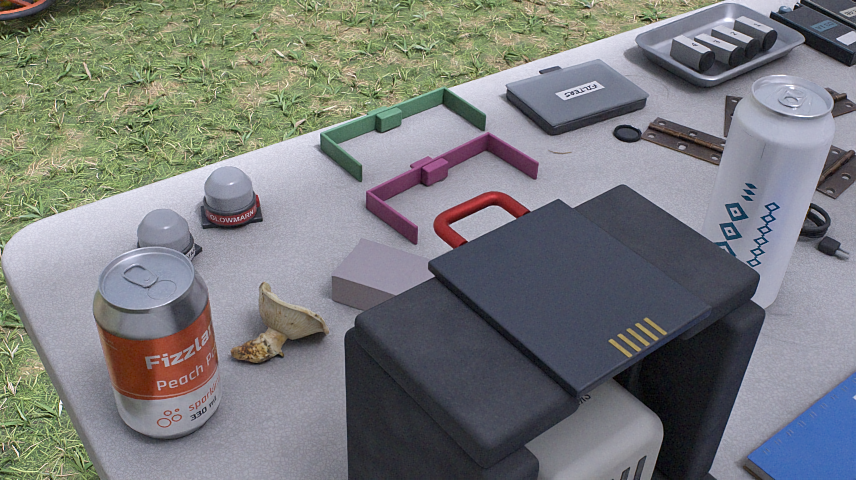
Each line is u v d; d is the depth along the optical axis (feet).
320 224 2.571
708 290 1.596
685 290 1.562
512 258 1.608
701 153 2.889
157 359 1.820
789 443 2.009
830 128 2.057
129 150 7.024
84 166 6.852
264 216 2.588
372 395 1.575
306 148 2.843
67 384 2.111
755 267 2.245
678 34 3.430
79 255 2.438
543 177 2.775
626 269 1.597
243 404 2.084
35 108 7.412
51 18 8.554
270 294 2.103
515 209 1.713
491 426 1.357
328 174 2.747
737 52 3.233
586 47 3.390
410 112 2.988
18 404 5.162
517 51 8.394
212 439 2.008
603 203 1.770
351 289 2.294
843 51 3.355
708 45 3.295
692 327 1.562
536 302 1.527
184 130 7.252
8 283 2.376
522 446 1.409
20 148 6.994
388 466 1.635
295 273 2.417
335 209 2.623
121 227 2.530
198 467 1.952
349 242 2.518
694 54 3.229
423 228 2.574
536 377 1.432
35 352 5.457
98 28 8.440
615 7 9.138
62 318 2.263
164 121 7.337
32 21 8.499
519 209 1.709
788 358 2.252
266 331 2.175
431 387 1.411
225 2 8.913
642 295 1.549
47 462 4.879
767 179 2.095
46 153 6.958
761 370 2.219
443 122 2.979
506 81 3.187
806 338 2.306
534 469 1.387
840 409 2.086
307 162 2.788
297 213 2.603
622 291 1.555
